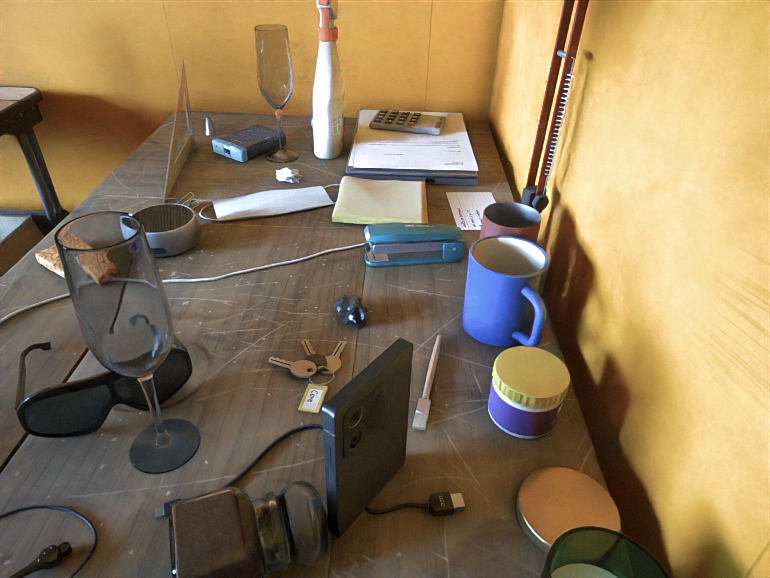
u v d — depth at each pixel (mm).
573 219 660
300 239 788
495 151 1072
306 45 1163
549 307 744
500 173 989
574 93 672
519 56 963
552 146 663
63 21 1148
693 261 404
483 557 418
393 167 942
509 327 590
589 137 617
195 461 481
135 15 1138
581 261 629
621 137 534
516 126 968
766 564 324
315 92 960
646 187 479
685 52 426
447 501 446
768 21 336
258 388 552
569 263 669
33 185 1357
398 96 1219
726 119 372
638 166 496
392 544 425
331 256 753
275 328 628
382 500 455
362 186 888
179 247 739
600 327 570
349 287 695
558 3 750
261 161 1008
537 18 854
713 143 385
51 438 499
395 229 713
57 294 671
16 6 1135
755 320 337
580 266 632
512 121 1000
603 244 568
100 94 1229
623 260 520
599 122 590
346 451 378
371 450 415
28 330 617
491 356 598
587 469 484
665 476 436
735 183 360
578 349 631
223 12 1131
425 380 566
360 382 369
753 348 338
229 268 724
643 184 485
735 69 365
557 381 490
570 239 668
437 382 565
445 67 1183
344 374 571
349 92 1215
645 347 472
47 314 640
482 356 598
